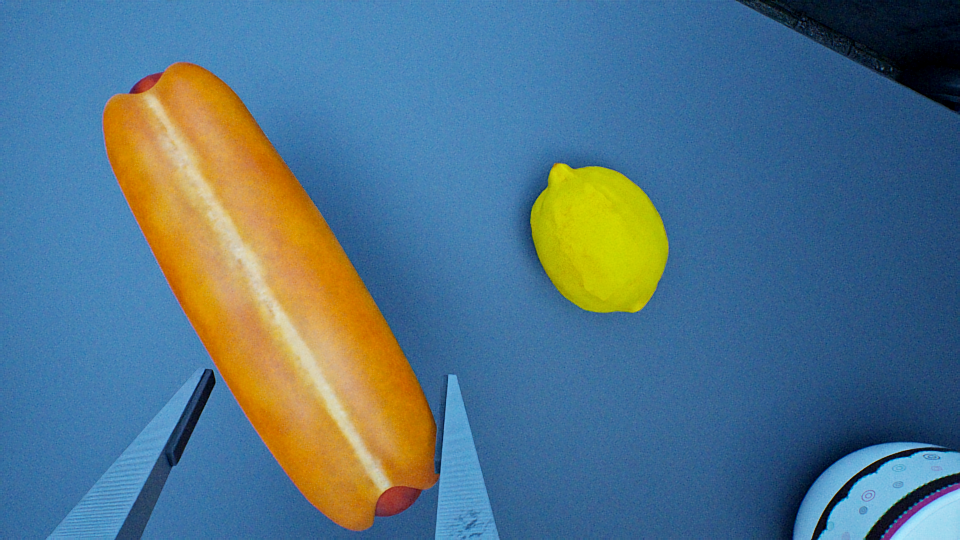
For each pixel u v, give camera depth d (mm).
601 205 281
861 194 342
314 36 310
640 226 283
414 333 329
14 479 320
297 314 191
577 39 321
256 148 202
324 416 189
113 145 201
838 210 342
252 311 190
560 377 338
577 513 347
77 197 309
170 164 196
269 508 332
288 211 197
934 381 357
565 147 326
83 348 316
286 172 206
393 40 314
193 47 306
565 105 324
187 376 322
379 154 319
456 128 320
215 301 191
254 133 205
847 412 354
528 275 331
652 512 351
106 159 308
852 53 1131
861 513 300
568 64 322
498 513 343
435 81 317
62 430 319
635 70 325
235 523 332
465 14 315
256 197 195
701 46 327
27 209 307
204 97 202
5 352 313
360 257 323
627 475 347
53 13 299
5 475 319
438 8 314
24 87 302
